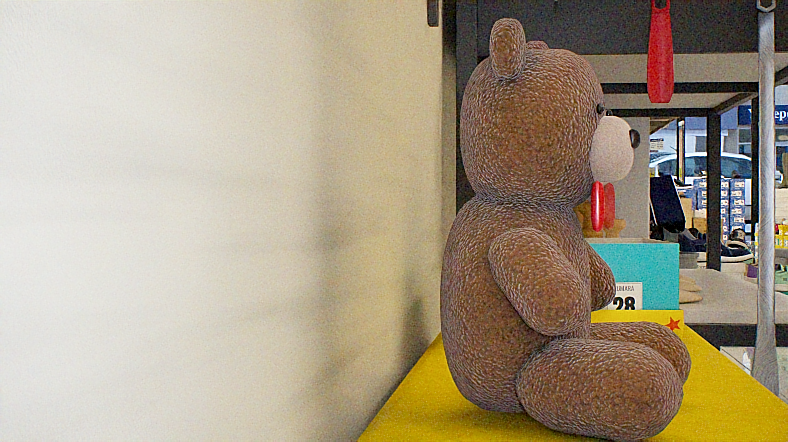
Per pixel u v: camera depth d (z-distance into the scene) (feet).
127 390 1.207
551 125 2.141
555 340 2.165
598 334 2.397
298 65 2.078
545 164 2.160
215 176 1.541
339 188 2.516
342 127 2.553
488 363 2.180
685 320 5.206
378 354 3.145
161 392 1.318
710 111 8.695
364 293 2.886
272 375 1.877
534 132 2.138
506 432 2.181
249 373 1.725
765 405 2.503
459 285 2.203
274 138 1.889
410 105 3.937
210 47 1.515
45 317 1.003
